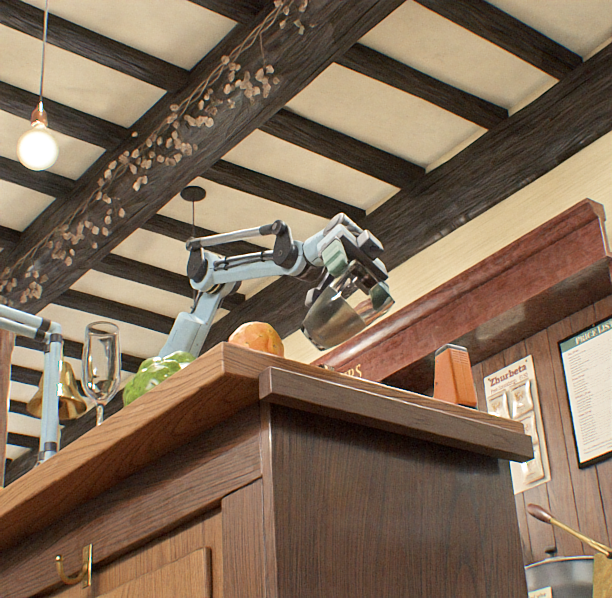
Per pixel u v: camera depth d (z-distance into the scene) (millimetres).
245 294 5449
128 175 4211
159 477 1650
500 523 1650
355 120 4342
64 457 1717
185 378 1500
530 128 4187
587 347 3712
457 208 4389
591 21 3938
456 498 1617
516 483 3818
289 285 5161
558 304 3752
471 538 1603
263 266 1959
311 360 4913
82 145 4385
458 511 1609
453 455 1648
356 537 1480
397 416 1545
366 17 3542
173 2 3752
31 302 4948
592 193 3900
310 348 4940
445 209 4442
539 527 3701
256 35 3650
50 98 4136
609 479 3534
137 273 5156
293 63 3708
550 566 3155
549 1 3843
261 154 4496
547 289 3660
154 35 3882
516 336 3936
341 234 1708
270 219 4900
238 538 1461
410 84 4124
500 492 1676
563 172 4030
